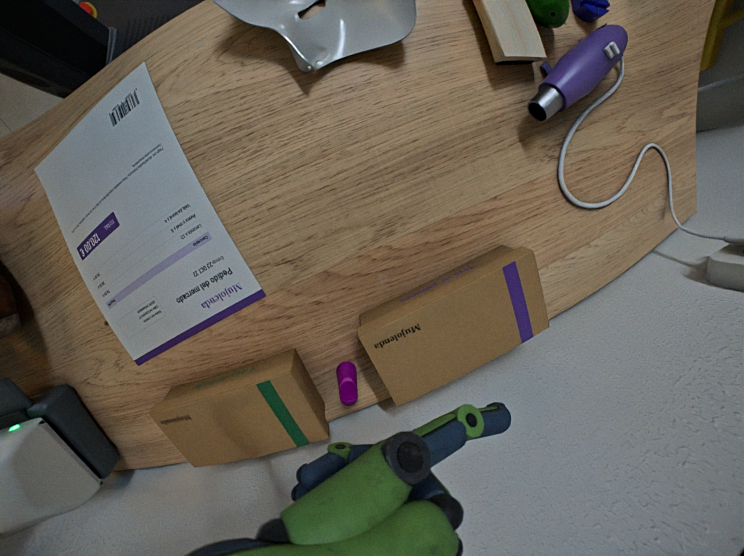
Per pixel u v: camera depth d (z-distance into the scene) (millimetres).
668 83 282
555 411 248
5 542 317
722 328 196
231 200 273
